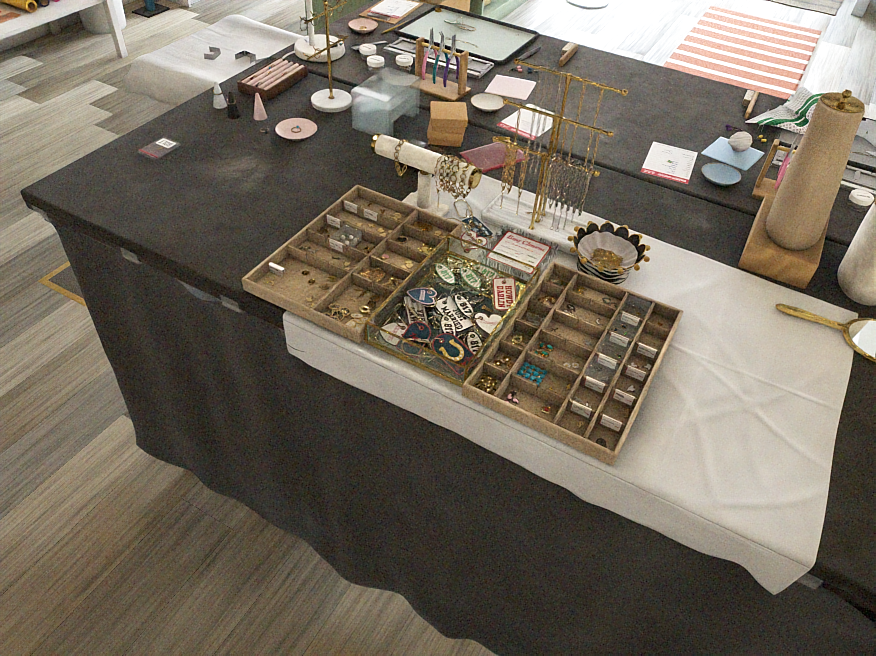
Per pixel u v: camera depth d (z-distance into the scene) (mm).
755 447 1023
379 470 1365
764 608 1014
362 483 1420
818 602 954
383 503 1442
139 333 1546
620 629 1284
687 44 4322
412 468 1301
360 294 1207
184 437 1740
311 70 1831
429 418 1131
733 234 1401
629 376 1098
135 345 1606
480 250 1321
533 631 1448
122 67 3731
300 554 1816
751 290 1278
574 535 1145
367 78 1809
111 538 1821
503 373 1069
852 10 4833
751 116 1766
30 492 1905
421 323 1142
